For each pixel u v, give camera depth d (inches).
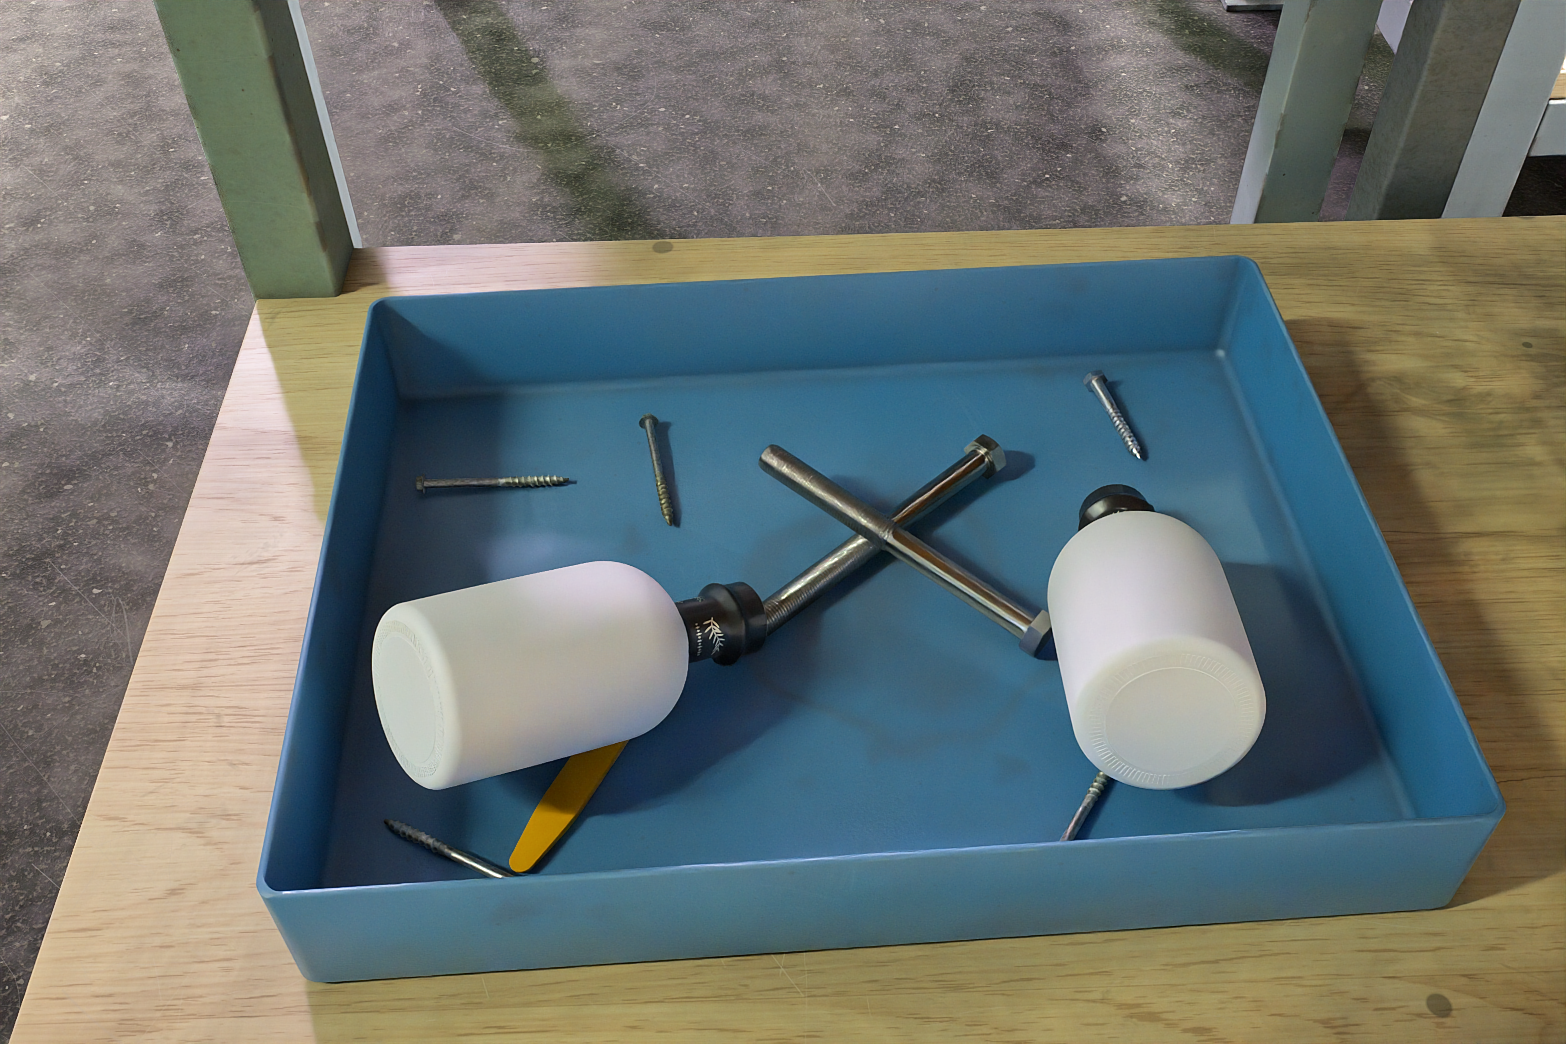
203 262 43.98
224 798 22.13
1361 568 22.89
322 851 21.14
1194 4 53.87
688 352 27.70
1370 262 30.67
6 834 30.82
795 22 53.25
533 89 50.35
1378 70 50.68
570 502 26.05
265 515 26.06
